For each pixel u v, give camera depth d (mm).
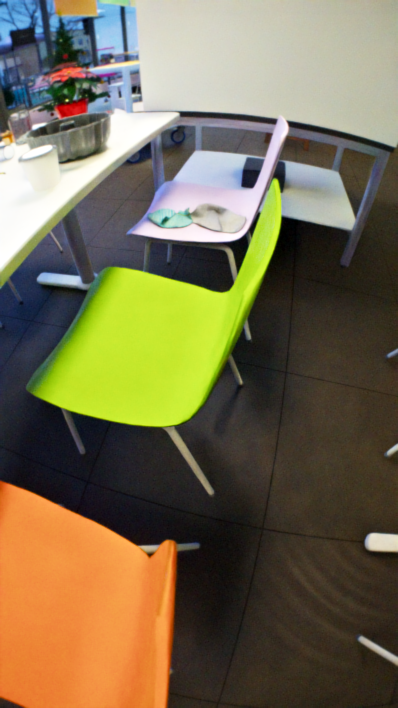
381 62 671
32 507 498
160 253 1619
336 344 1282
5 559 445
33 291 1479
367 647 633
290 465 999
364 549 824
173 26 732
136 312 778
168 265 1560
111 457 1015
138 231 953
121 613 408
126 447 1036
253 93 935
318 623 703
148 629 305
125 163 2434
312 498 933
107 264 1577
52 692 306
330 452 1020
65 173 641
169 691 590
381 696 515
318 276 1528
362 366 1219
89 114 719
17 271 1583
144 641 314
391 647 618
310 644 666
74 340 723
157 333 745
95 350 711
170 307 784
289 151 2677
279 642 678
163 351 715
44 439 1043
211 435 1063
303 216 1449
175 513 916
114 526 887
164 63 875
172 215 1022
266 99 945
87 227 1802
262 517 906
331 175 1822
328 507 913
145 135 795
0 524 476
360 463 992
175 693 587
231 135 2939
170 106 1042
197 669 636
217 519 905
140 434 1064
